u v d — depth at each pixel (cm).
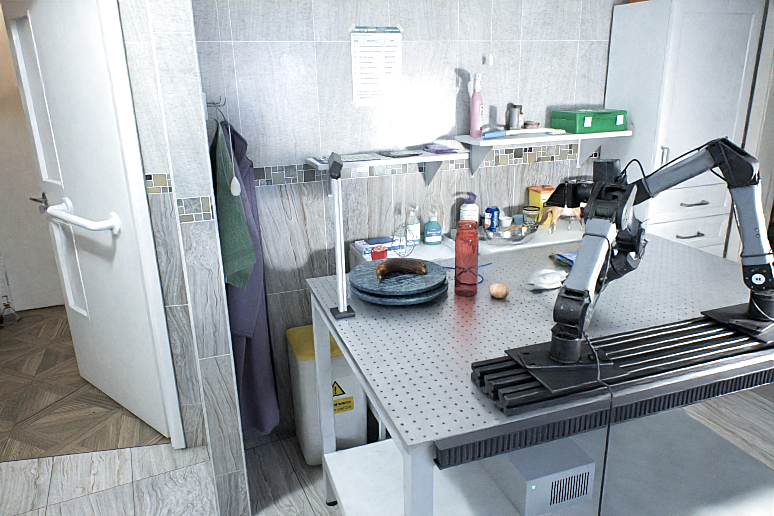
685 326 140.4
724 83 246.6
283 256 234.8
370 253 232.9
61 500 218.6
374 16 220.5
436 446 104.9
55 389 296.2
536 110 257.8
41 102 253.9
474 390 121.9
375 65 225.8
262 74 211.9
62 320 379.8
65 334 359.1
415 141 241.2
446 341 144.1
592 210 130.6
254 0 203.9
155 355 240.9
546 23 247.4
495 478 188.8
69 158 245.1
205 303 179.9
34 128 263.1
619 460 198.7
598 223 128.1
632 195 131.6
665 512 175.3
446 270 194.8
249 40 207.1
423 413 114.1
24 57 253.4
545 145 264.8
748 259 137.3
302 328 239.8
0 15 345.3
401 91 232.6
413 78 233.0
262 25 207.2
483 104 247.6
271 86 214.2
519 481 173.2
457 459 105.7
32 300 396.2
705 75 241.6
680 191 254.3
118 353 264.9
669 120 240.7
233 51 206.2
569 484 175.4
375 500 182.6
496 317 157.3
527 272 191.3
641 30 242.1
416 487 109.5
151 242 217.1
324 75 220.0
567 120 247.1
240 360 217.2
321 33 215.3
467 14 233.5
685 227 261.7
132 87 201.4
